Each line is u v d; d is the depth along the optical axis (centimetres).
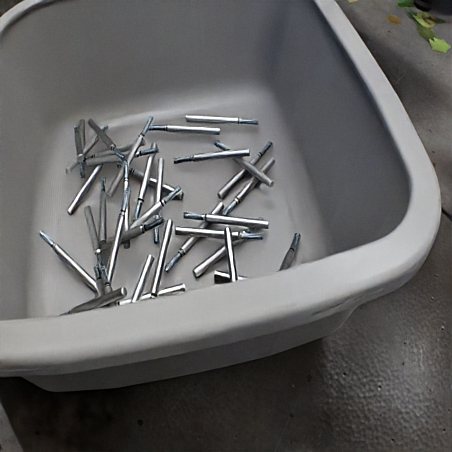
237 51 58.5
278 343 36.4
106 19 52.4
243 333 25.3
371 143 37.5
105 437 39.4
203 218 48.6
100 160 52.8
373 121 37.0
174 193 49.2
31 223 47.2
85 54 54.2
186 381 42.8
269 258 47.5
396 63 71.8
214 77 60.3
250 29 56.9
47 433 39.3
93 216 50.9
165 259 47.6
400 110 34.4
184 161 53.8
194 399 41.7
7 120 45.6
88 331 24.3
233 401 41.6
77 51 53.6
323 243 46.9
